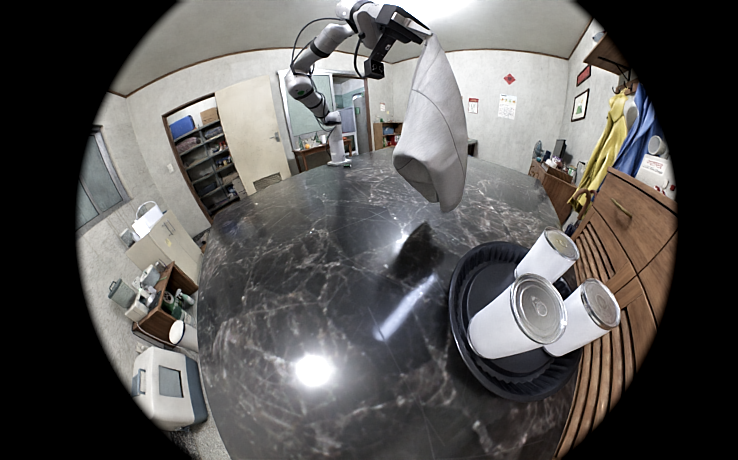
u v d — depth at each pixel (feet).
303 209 1.581
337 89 12.555
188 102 2.055
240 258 1.006
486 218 1.259
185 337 1.081
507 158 6.509
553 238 0.477
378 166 2.655
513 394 0.196
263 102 4.329
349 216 1.407
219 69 2.247
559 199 2.382
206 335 0.439
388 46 0.571
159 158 2.017
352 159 3.272
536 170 3.519
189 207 4.003
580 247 0.792
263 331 0.571
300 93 1.217
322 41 0.678
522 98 4.012
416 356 0.504
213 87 2.574
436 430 0.212
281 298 0.753
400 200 1.592
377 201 1.601
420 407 0.312
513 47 2.383
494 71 4.134
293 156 7.327
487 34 2.333
